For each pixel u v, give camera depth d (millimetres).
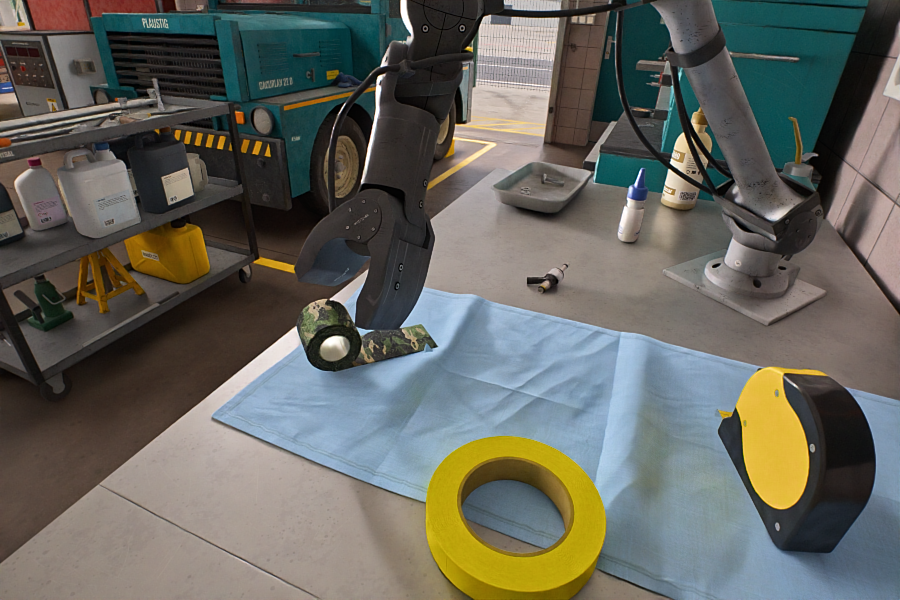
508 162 4588
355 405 449
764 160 571
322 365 479
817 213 585
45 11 4817
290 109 2459
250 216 2248
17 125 1618
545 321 587
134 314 1899
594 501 341
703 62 501
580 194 1019
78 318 1859
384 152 456
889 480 393
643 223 888
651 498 369
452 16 427
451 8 423
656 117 1101
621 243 803
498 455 374
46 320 1783
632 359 517
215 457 392
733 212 649
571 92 5120
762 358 539
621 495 364
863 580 318
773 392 356
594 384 489
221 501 357
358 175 3278
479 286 658
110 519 339
